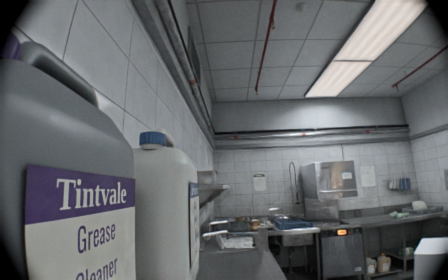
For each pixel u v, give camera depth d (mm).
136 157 335
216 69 3037
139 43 856
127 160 197
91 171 137
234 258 487
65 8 422
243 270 409
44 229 91
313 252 3297
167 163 327
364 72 3192
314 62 2929
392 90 3837
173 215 312
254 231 3097
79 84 204
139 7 811
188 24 2005
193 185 390
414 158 3851
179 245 309
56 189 103
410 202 3729
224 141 4071
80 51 489
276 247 3313
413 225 3641
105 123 175
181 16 1691
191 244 337
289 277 3368
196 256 393
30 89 95
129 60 765
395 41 2402
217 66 2962
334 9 1968
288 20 2136
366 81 3491
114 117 654
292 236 3110
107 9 603
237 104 4210
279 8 1975
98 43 565
